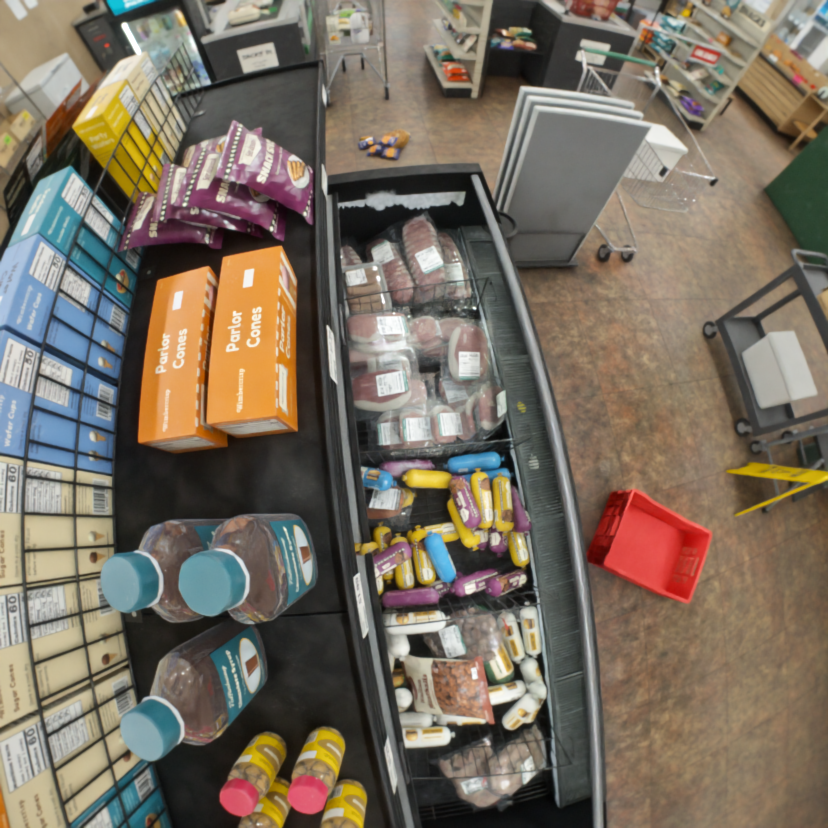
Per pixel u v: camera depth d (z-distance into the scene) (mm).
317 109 592
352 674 352
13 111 1862
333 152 2349
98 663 288
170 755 305
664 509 1510
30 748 167
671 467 1752
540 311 1982
